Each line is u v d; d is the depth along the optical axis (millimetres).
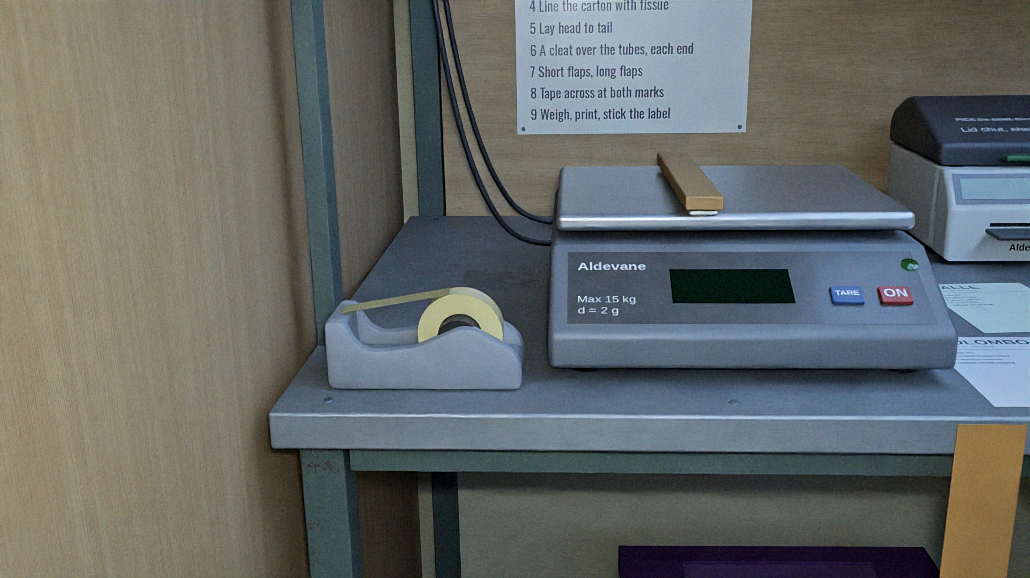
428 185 1352
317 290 851
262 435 784
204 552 661
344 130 1064
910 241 829
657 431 718
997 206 1060
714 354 759
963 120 1127
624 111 1306
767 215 833
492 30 1286
